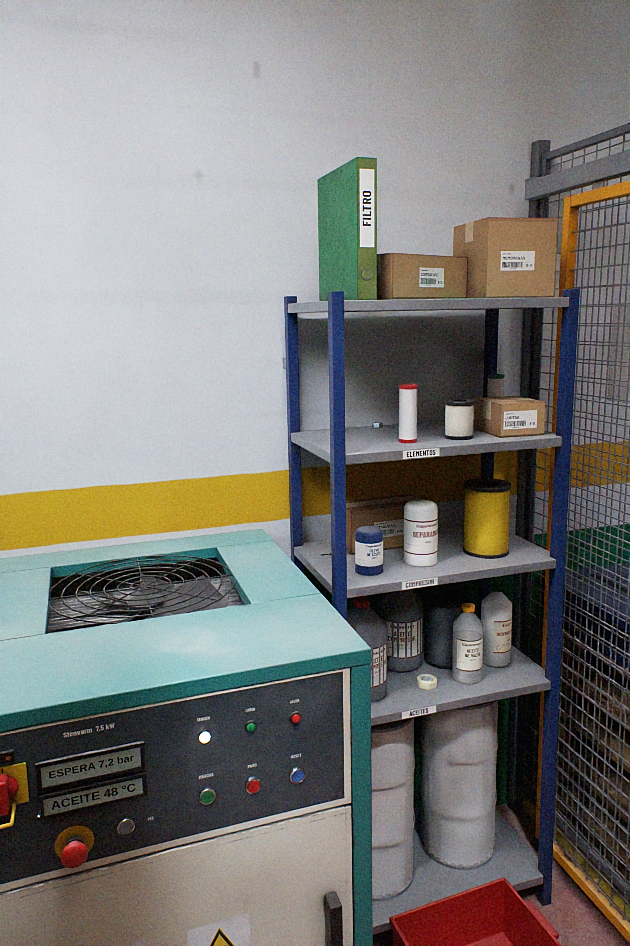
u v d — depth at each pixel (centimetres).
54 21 174.5
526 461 234.2
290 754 128.3
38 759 113.9
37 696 115.5
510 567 193.6
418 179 210.4
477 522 198.7
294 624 140.0
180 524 206.3
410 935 197.6
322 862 134.3
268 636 135.0
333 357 166.7
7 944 117.7
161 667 123.9
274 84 192.9
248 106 191.8
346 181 172.3
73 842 115.5
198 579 166.8
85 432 193.4
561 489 194.0
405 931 196.7
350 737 131.7
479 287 188.5
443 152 211.3
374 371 216.9
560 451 192.3
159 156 187.0
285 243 201.4
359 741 132.2
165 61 183.6
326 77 196.9
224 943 130.6
